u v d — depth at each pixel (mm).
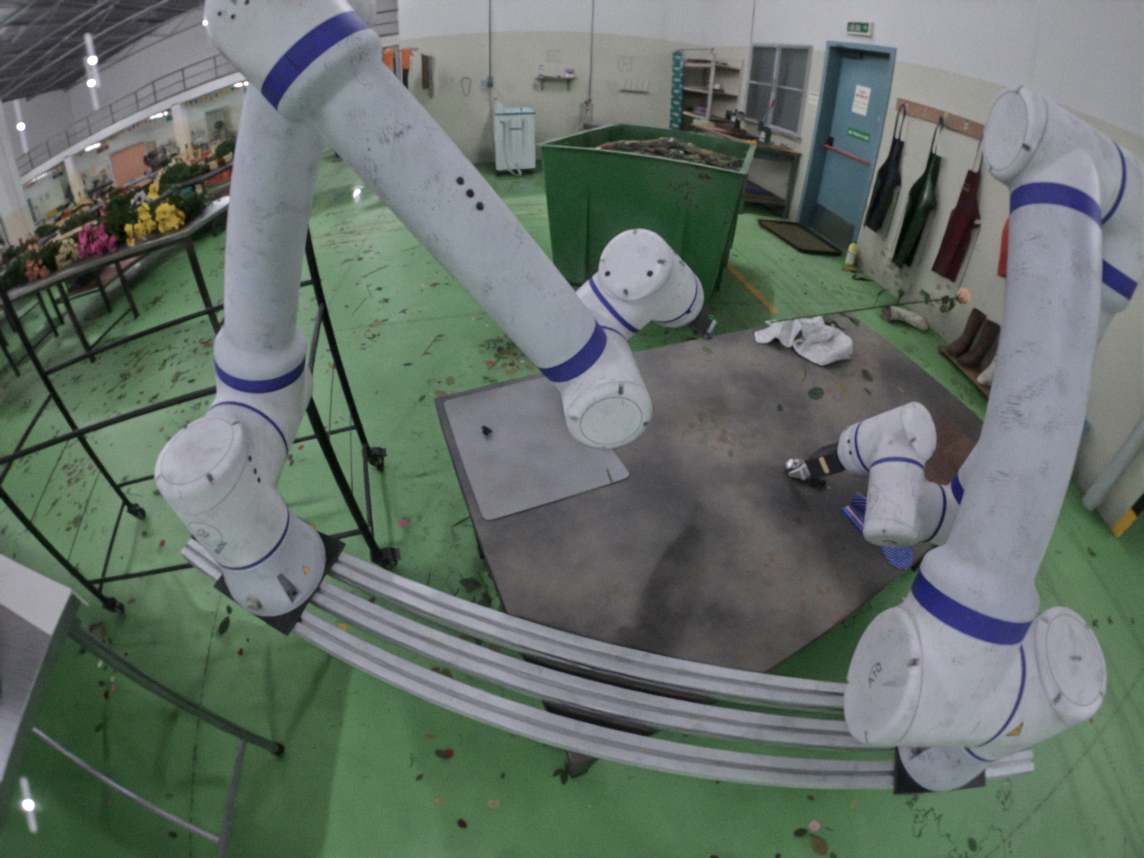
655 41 5203
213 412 558
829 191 4026
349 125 309
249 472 525
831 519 855
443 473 1745
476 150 5986
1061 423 266
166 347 2437
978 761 342
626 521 856
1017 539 291
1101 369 1480
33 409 1900
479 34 4816
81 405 1956
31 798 437
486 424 1036
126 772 687
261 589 585
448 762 979
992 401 343
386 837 792
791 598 728
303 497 1612
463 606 673
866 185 3293
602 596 739
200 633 1128
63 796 512
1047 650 292
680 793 929
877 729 335
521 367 2261
